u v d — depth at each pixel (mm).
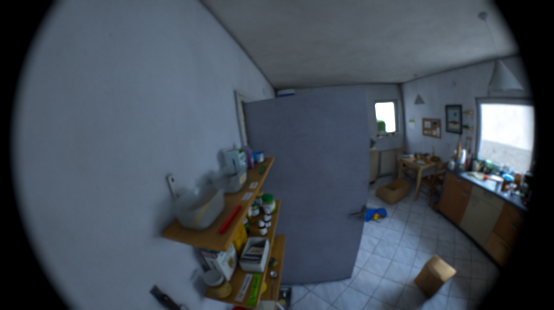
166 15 324
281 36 1056
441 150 1938
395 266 1110
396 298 705
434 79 1820
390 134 3391
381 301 760
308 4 655
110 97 199
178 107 440
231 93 906
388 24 747
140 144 287
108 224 161
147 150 308
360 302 855
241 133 985
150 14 258
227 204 429
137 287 154
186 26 443
